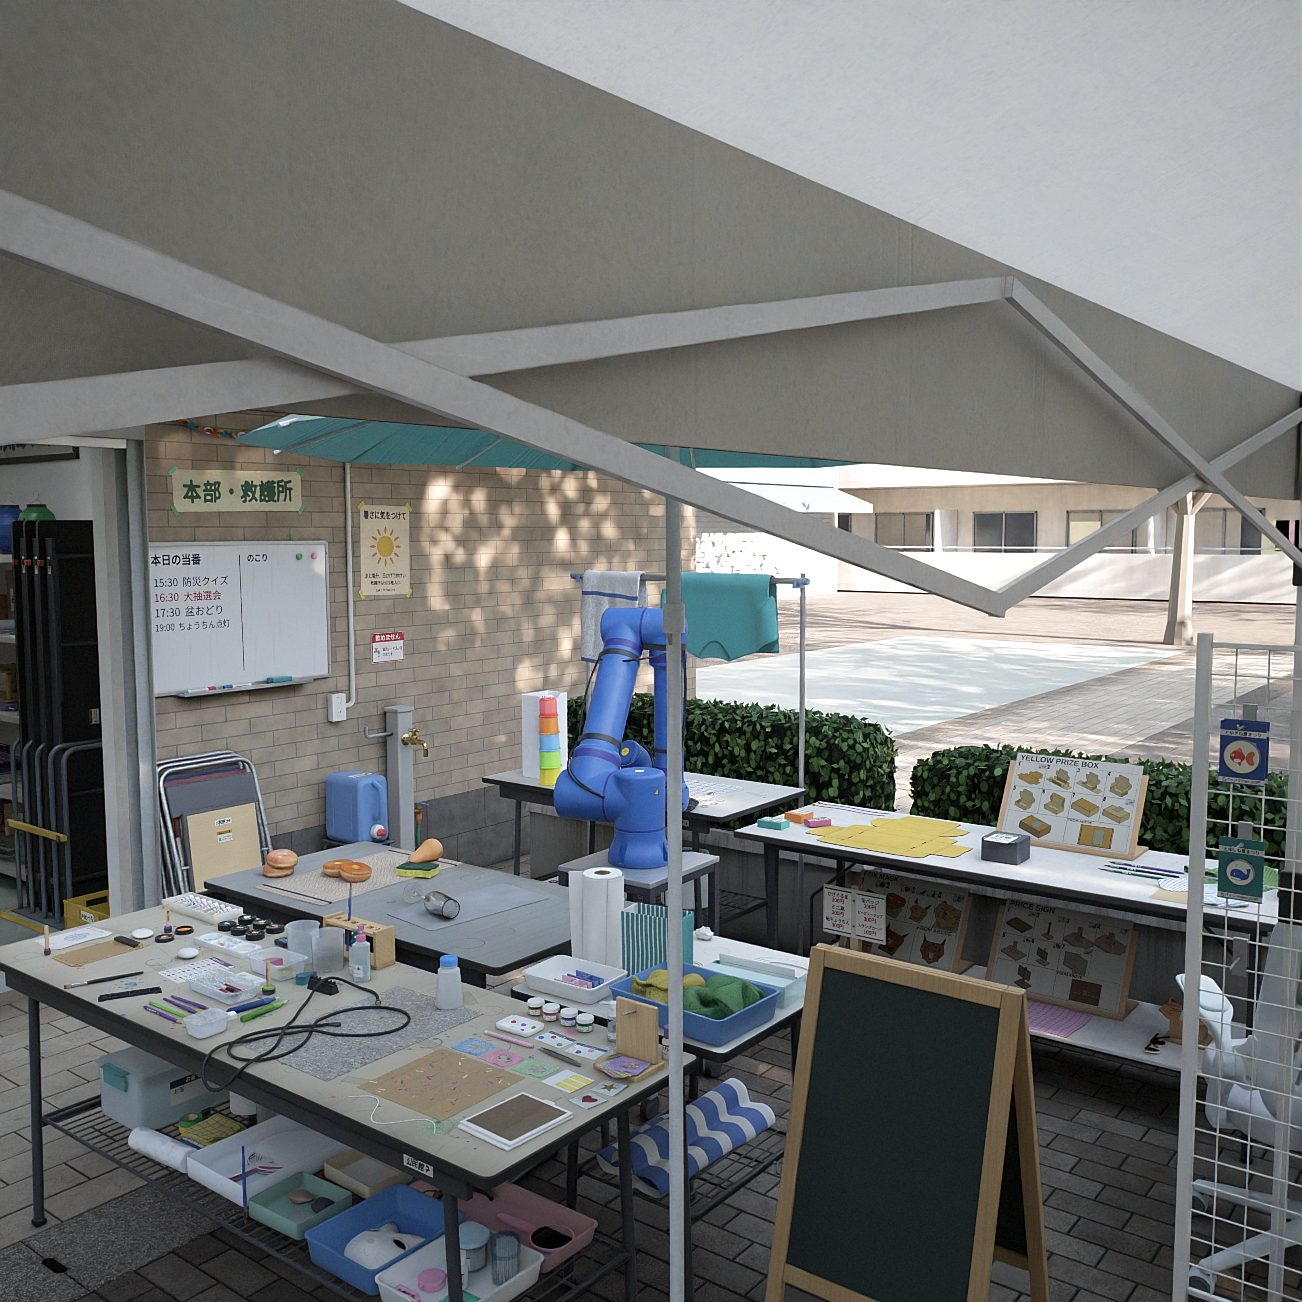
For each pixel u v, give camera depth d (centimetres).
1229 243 131.8
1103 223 115.6
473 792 640.5
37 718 563.4
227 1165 287.6
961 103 86.3
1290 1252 300.2
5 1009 457.0
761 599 485.7
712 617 500.9
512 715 660.7
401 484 592.2
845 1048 257.9
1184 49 86.9
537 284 68.4
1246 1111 278.6
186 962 303.1
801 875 492.3
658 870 377.1
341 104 57.5
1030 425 126.3
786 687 1389.7
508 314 66.7
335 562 564.0
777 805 488.6
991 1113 237.1
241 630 525.8
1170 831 423.8
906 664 1623.5
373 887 351.5
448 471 615.6
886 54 77.4
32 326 46.9
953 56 80.0
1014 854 387.8
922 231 105.0
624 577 527.9
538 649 674.1
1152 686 1386.5
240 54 53.2
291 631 545.8
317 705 560.3
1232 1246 284.9
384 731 591.9
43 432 44.9
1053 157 98.6
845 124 84.2
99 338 48.9
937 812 475.3
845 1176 253.2
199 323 48.8
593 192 71.6
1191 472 174.8
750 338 85.2
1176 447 155.9
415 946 303.7
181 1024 264.8
